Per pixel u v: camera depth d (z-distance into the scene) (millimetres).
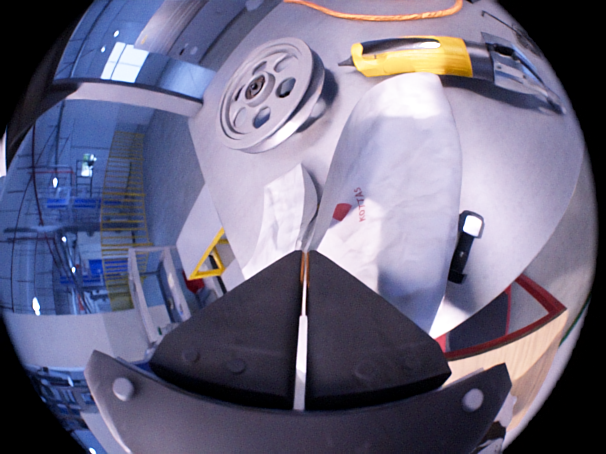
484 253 115
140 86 264
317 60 159
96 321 1292
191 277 920
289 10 235
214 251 1118
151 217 3394
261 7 1583
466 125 117
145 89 271
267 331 53
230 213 306
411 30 124
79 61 1756
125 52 3391
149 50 1693
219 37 2190
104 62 2958
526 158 78
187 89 2635
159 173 3113
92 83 162
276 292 73
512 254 96
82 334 1045
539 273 386
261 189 265
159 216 3003
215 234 733
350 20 169
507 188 98
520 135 78
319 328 55
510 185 96
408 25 123
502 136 93
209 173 349
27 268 1417
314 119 214
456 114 121
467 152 121
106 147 6185
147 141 4310
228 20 1953
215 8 1612
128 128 6368
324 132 207
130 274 1336
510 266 96
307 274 88
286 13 239
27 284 1248
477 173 117
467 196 125
